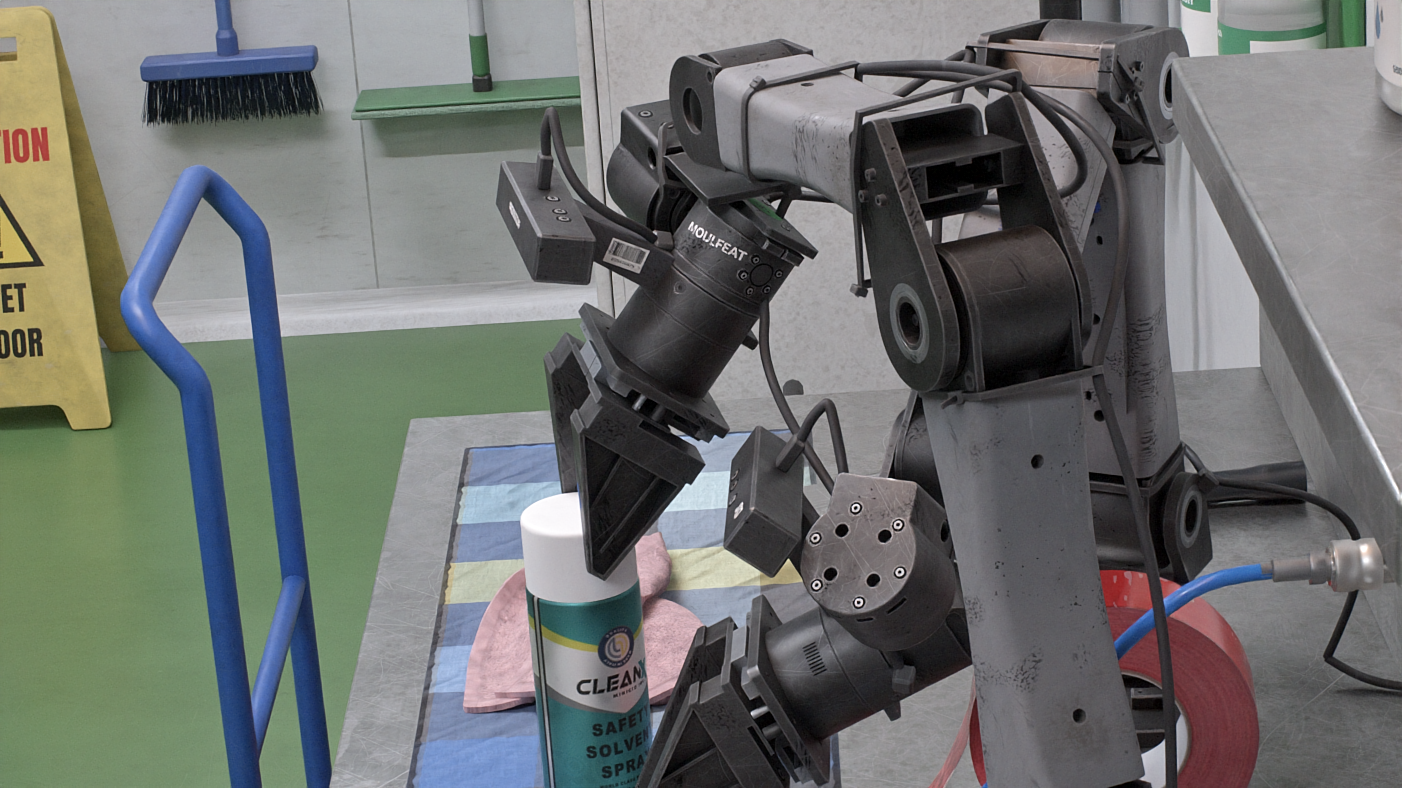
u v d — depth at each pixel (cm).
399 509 234.4
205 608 440.1
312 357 530.0
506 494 235.5
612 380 175.8
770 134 164.8
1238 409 242.3
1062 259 153.0
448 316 542.0
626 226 176.3
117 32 528.4
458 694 205.5
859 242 155.7
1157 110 183.1
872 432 242.6
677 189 179.6
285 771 393.9
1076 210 176.4
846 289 356.0
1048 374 156.0
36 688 419.7
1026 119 154.8
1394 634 200.7
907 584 162.0
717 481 235.4
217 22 519.4
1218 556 218.0
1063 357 154.8
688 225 177.6
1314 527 221.4
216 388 519.3
